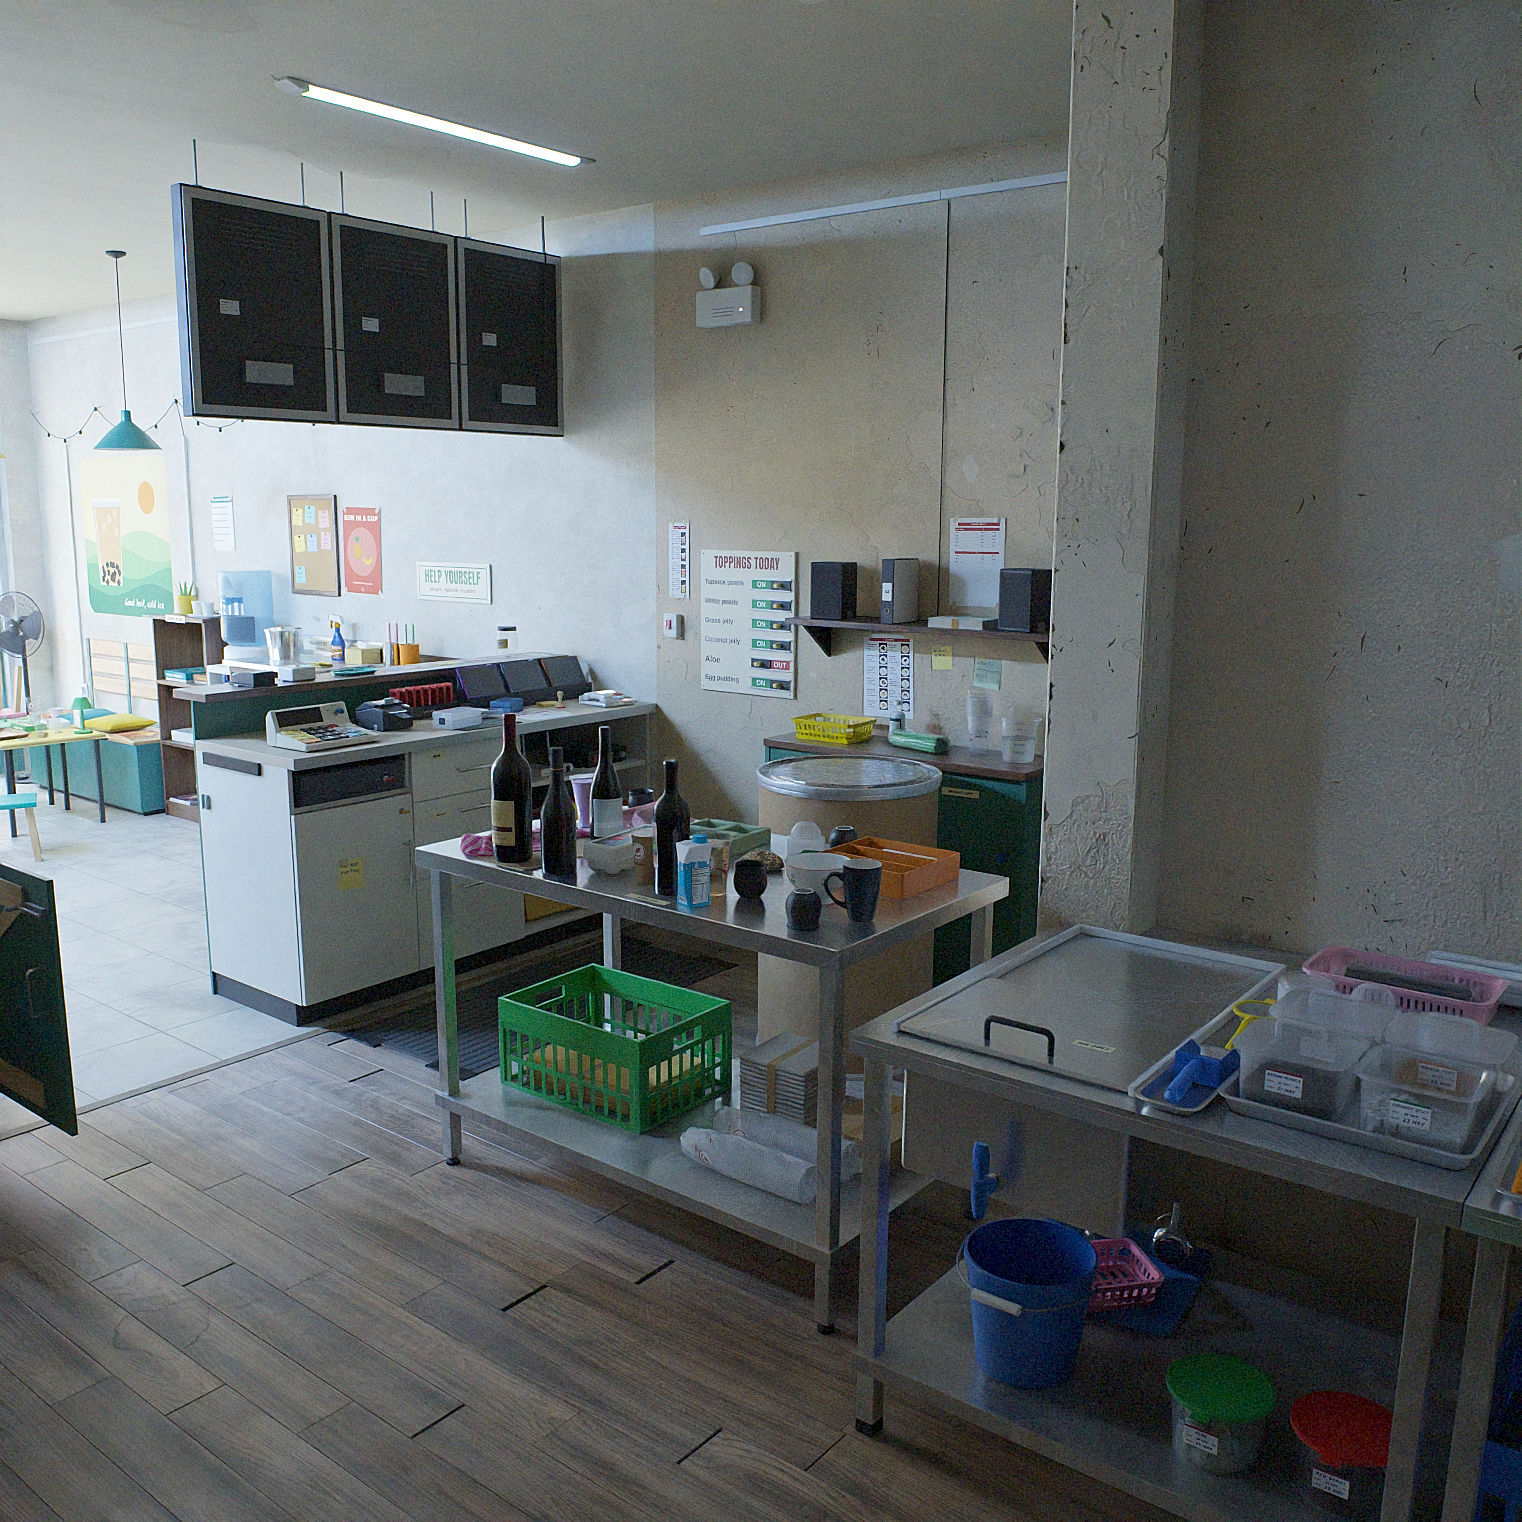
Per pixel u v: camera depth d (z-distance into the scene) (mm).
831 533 4979
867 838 3338
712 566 5329
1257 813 2870
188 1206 3357
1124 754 2885
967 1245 2477
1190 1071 2140
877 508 4843
